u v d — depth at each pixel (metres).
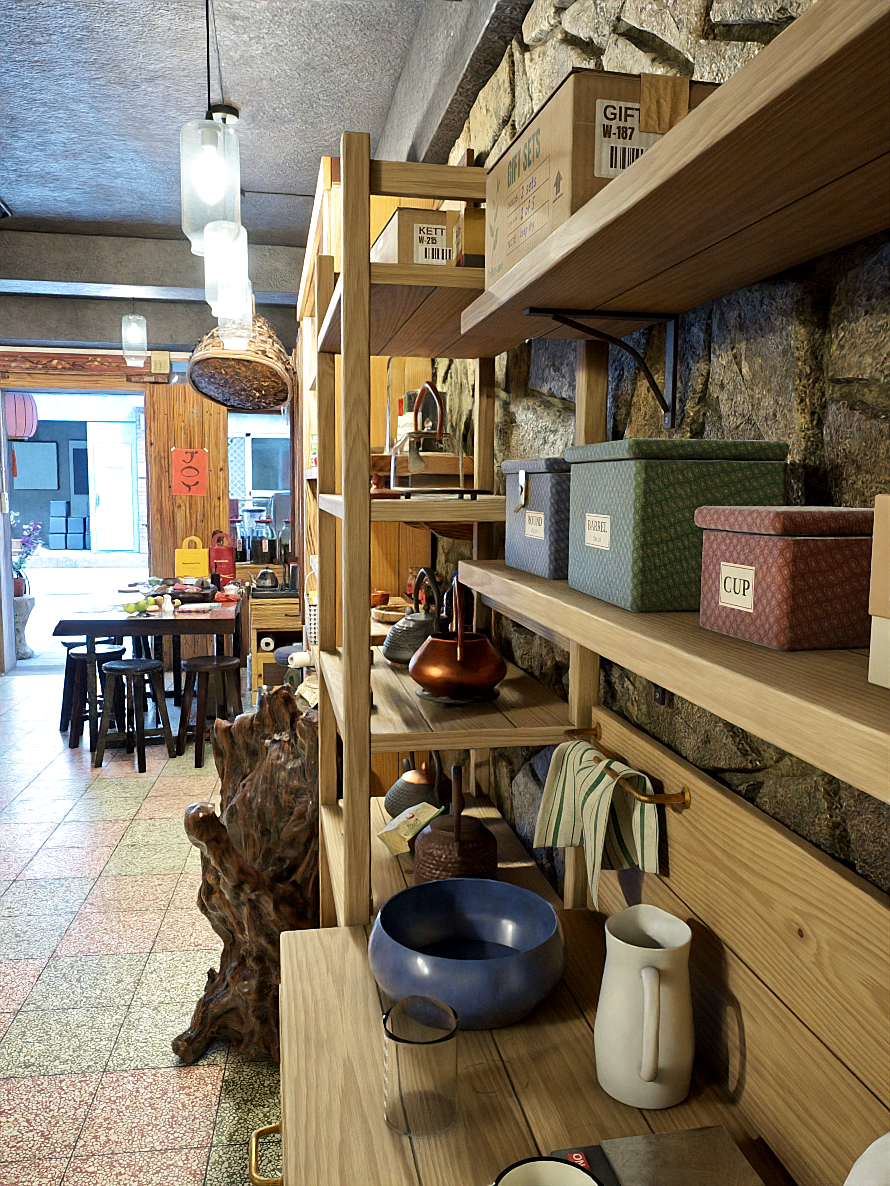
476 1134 0.882
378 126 3.349
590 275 0.878
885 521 0.478
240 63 2.855
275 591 6.063
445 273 1.230
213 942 2.993
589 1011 1.090
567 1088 0.951
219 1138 2.100
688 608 0.763
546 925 1.201
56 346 6.826
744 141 0.534
